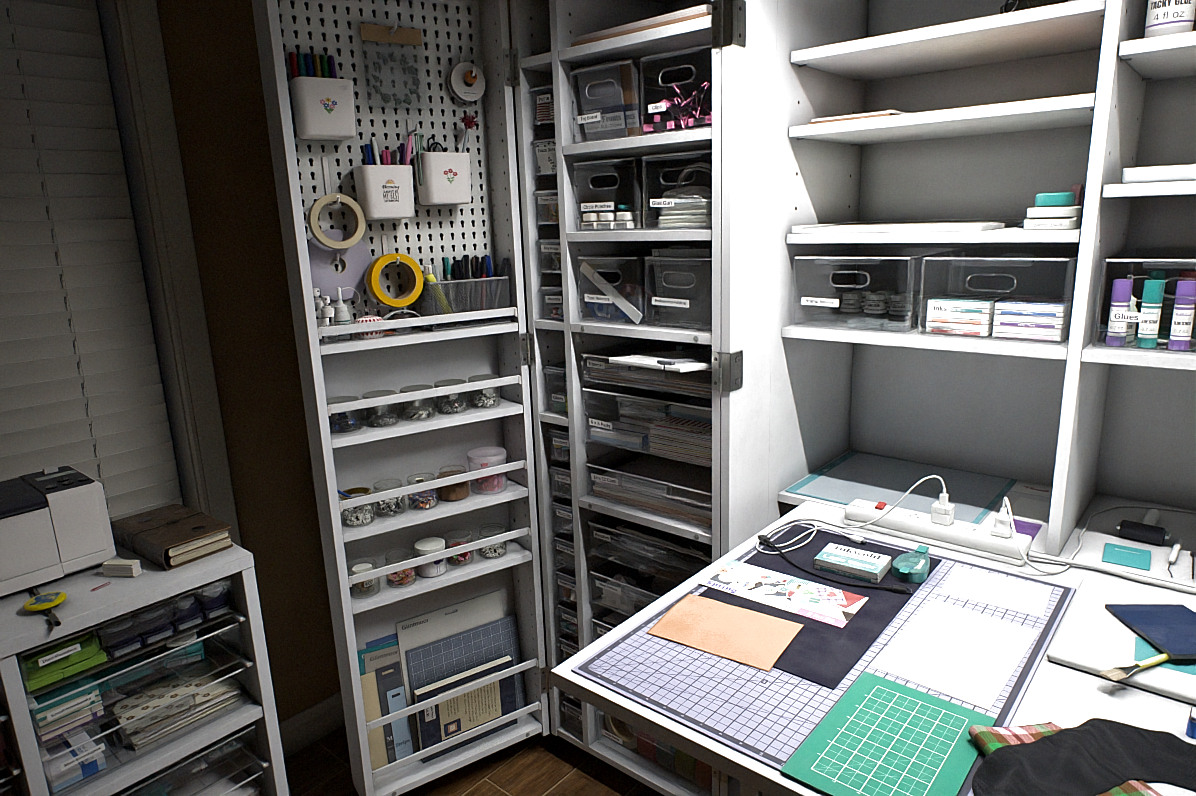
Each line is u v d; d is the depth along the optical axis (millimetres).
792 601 1113
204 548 1376
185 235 1608
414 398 1552
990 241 1215
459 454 1752
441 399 1703
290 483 1877
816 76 1455
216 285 1684
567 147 1491
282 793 1491
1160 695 883
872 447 1775
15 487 1304
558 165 1515
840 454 1781
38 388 1494
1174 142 1311
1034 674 930
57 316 1502
